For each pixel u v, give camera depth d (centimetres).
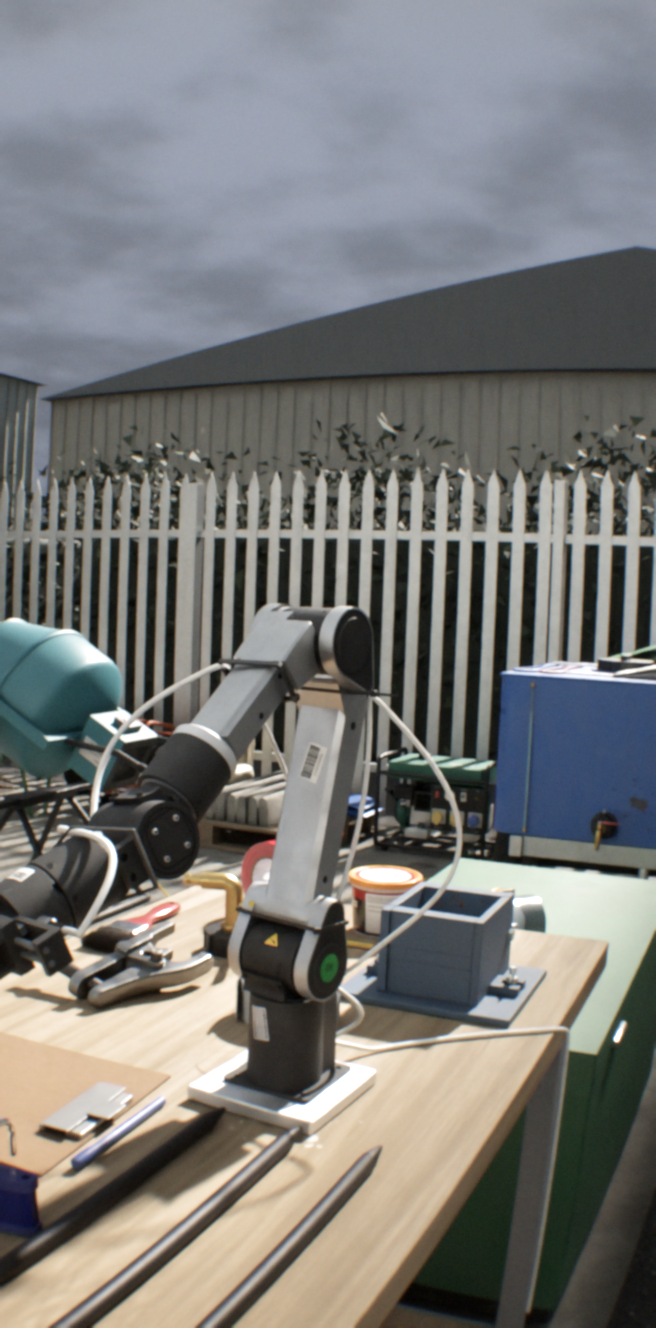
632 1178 234.2
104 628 729.2
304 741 97.4
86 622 735.2
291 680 89.4
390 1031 113.4
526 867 290.8
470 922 118.2
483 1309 182.5
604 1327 174.0
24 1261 64.6
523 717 408.2
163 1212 74.9
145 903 461.1
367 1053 107.3
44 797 444.8
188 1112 92.3
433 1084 100.0
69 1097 92.8
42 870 72.7
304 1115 89.7
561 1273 170.0
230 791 577.8
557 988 127.2
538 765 406.8
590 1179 184.0
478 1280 176.3
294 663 89.2
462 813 560.4
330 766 95.4
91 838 74.5
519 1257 145.7
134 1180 77.5
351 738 97.0
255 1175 79.7
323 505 656.5
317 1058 95.4
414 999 120.5
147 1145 85.5
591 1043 169.5
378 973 122.7
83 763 425.2
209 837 569.6
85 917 73.7
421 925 120.6
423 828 581.4
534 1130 144.0
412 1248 71.5
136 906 455.9
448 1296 185.4
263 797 562.0
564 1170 168.8
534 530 814.7
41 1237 67.2
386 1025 115.0
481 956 118.3
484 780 548.8
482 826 550.3
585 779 399.5
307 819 95.5
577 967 135.0
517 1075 102.1
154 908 151.4
